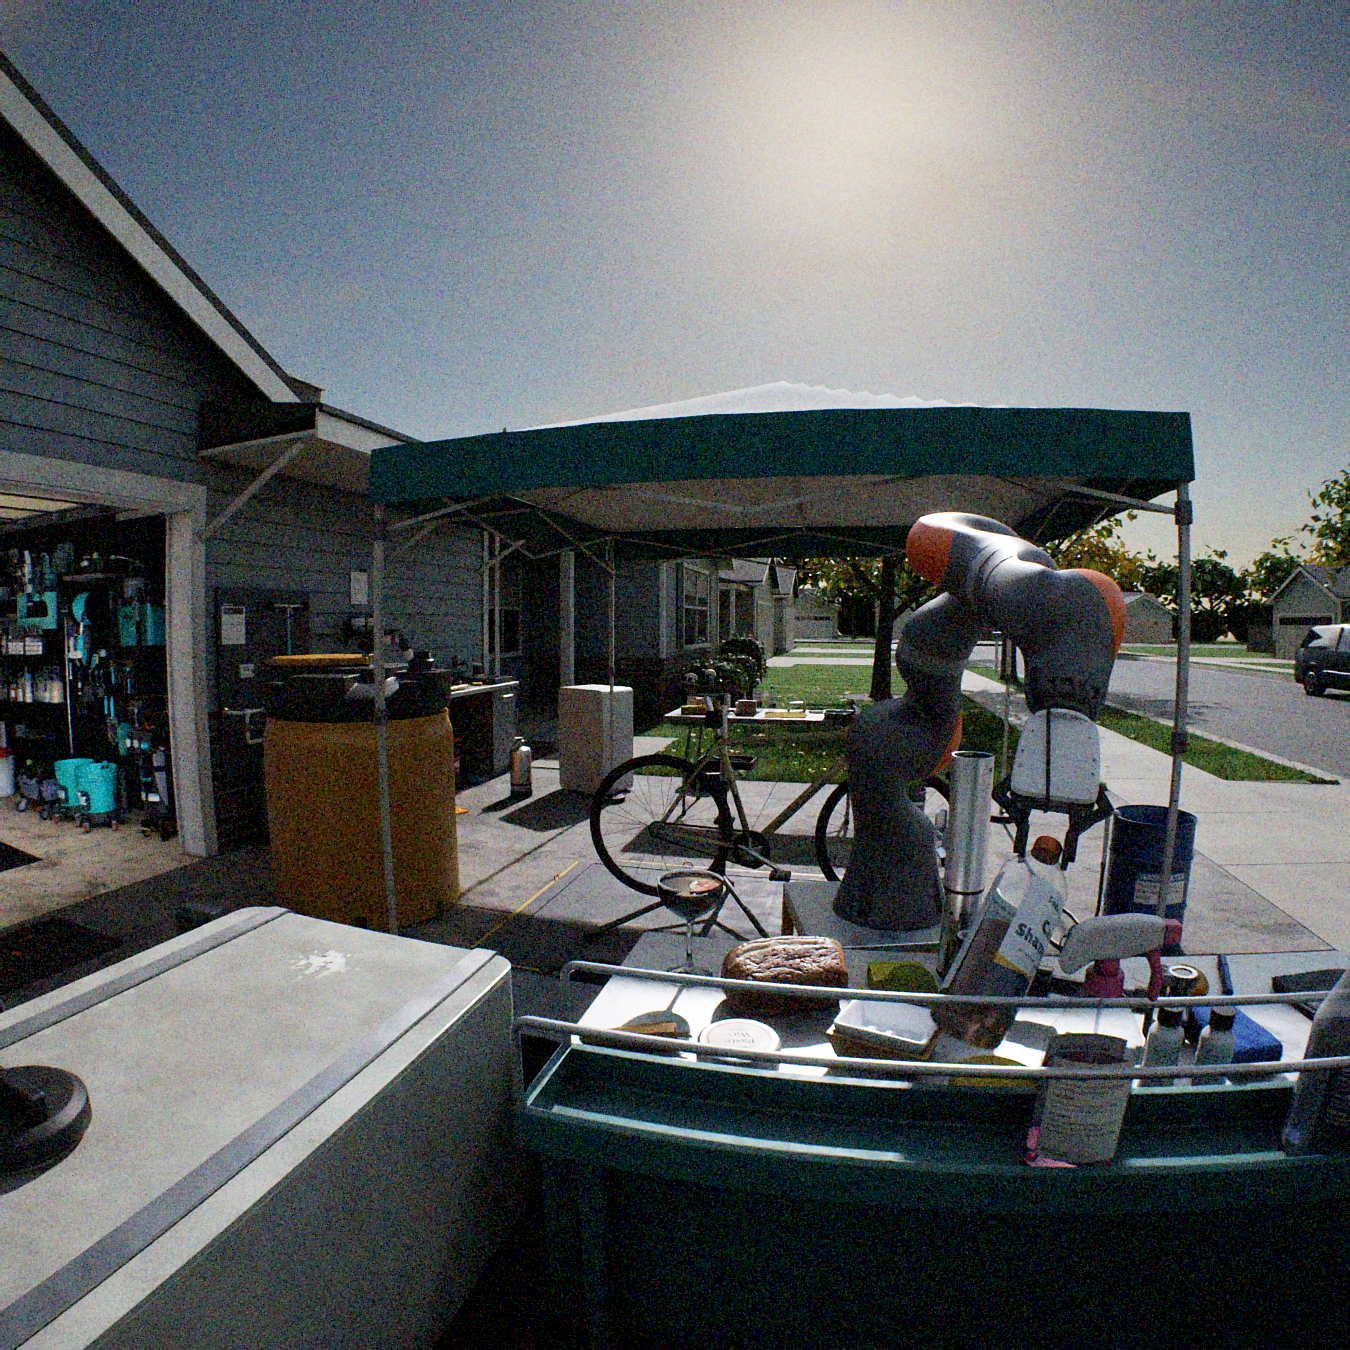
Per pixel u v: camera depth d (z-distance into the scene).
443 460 2.782
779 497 4.906
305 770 3.128
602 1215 0.698
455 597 7.032
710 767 3.638
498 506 4.002
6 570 5.283
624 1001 0.957
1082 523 3.349
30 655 4.950
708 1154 0.554
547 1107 0.652
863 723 1.420
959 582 1.089
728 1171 0.550
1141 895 2.719
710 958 1.092
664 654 11.123
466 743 6.740
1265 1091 0.525
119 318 3.286
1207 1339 0.550
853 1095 0.636
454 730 6.767
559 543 4.855
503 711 6.851
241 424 3.839
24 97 2.230
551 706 11.177
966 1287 0.628
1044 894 0.681
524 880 3.997
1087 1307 0.591
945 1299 0.635
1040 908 0.673
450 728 3.644
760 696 5.687
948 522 1.157
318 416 3.682
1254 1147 0.494
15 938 2.652
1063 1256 0.599
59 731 5.134
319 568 5.114
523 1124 0.600
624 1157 0.575
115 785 4.539
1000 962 0.643
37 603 5.147
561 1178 0.749
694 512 5.279
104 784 4.426
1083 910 3.296
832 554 5.365
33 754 5.278
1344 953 0.874
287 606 4.703
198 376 3.885
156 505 3.687
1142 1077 0.458
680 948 1.130
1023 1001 0.592
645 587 11.167
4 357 2.674
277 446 3.891
